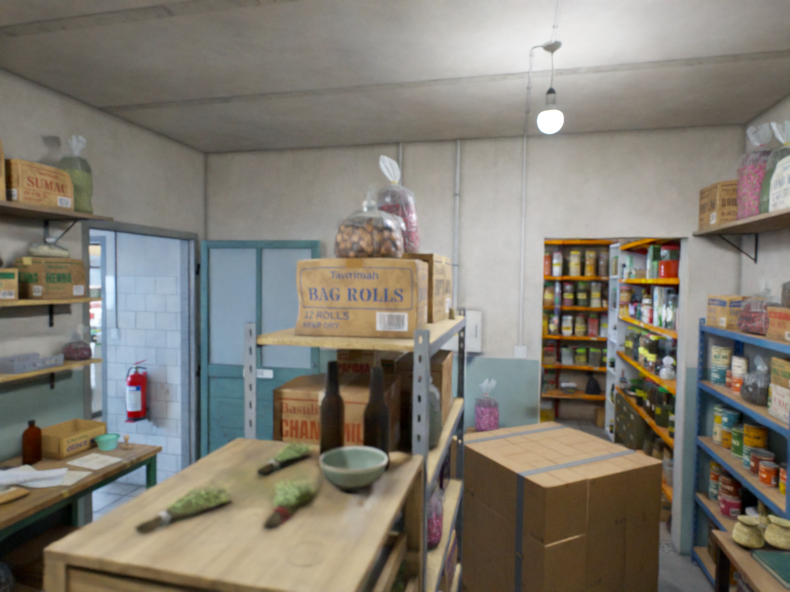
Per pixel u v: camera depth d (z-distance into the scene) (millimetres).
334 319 1385
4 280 2245
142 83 2569
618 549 2401
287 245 3724
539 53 2174
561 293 6418
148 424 4226
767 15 1847
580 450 2669
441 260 1948
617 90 2585
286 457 1126
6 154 2443
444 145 3555
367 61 2275
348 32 2009
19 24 1978
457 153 3501
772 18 1867
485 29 1971
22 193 2227
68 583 766
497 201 3481
